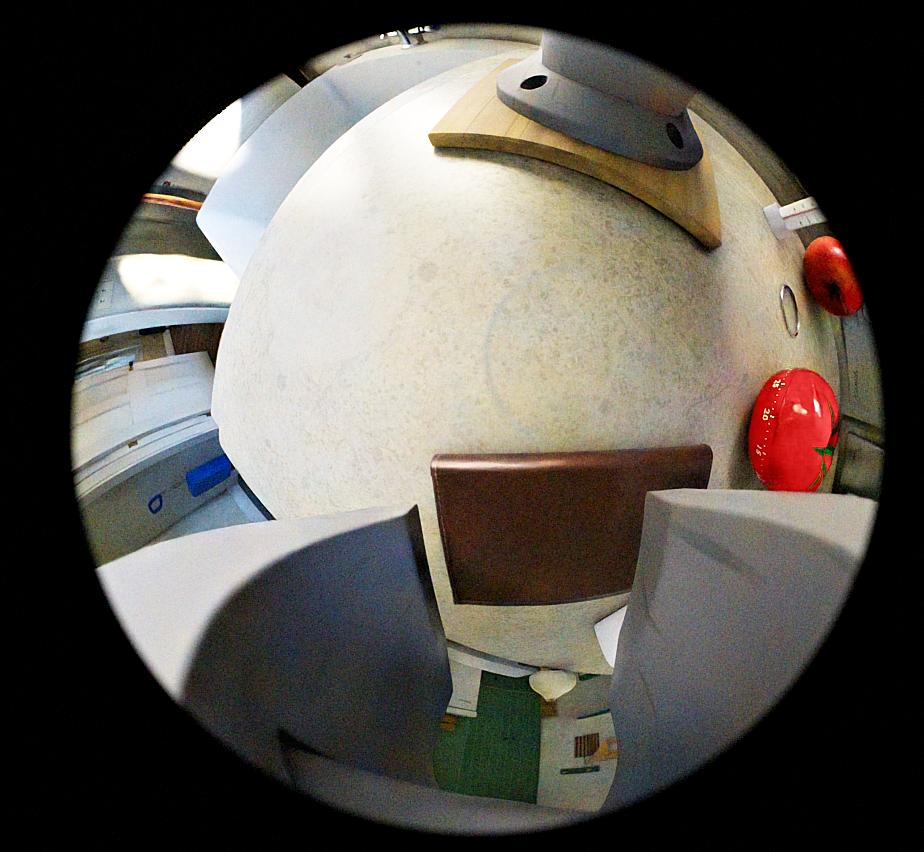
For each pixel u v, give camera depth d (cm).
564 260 6.2
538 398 7.8
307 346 8.1
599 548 7.4
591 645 12.7
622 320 6.6
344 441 9.2
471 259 6.6
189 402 83.5
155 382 53.1
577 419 7.8
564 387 7.5
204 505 107.7
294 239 6.6
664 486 6.6
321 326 7.8
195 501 95.5
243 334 8.3
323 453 9.5
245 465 11.1
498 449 8.4
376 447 9.0
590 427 7.8
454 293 7.0
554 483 7.0
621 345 6.8
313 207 6.0
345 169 5.2
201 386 98.9
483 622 12.1
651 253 5.5
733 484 7.5
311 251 6.8
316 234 6.5
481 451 8.5
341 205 6.0
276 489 11.0
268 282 7.3
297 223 6.3
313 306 7.6
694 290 5.6
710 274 5.1
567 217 5.7
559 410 7.8
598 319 6.7
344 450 9.3
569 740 73.4
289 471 10.3
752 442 5.9
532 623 11.7
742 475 7.3
